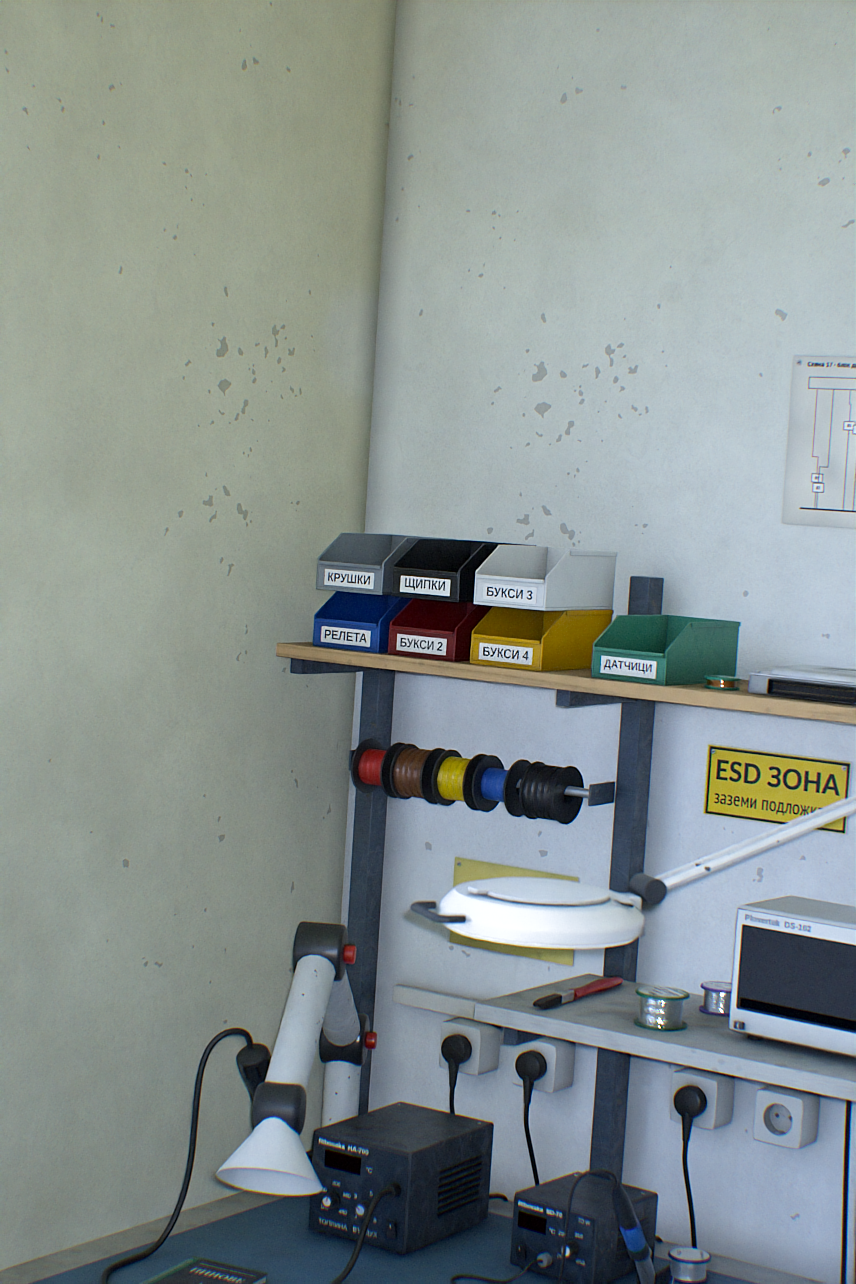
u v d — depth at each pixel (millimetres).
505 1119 3211
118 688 2935
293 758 3242
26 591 2787
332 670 3164
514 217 3179
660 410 3056
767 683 2743
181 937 3078
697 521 3028
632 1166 3098
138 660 2962
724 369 3002
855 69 2891
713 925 3024
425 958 3283
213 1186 3178
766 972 2695
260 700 3171
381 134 3282
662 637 2973
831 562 2921
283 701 3213
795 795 2953
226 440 3065
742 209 2983
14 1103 2845
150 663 2981
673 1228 3064
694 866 2339
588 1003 2874
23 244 2732
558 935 2173
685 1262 2872
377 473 3317
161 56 2897
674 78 3035
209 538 3054
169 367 2961
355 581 3049
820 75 2918
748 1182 3001
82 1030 2935
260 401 3115
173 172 2934
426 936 3282
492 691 3212
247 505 3112
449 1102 3187
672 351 3044
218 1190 3188
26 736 2808
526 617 3048
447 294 3243
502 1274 2870
